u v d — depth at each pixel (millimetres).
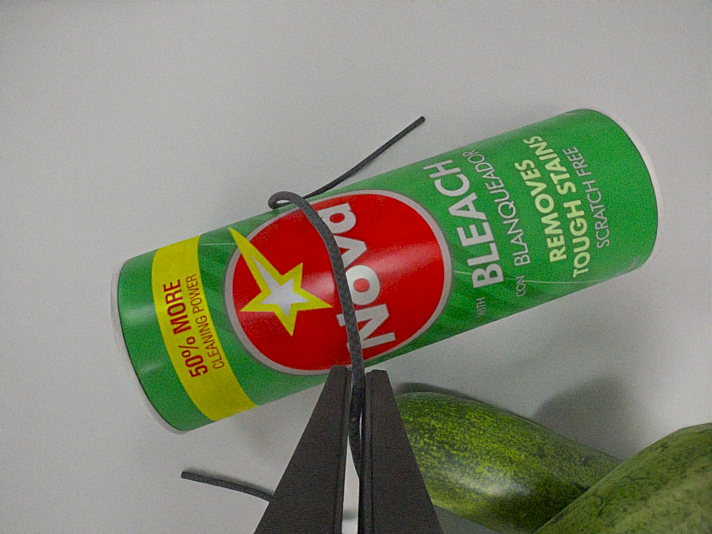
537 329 210
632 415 199
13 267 226
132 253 226
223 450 200
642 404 200
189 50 257
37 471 200
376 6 261
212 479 195
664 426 197
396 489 76
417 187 162
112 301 152
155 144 242
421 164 173
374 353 164
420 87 246
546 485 155
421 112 242
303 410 203
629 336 208
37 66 257
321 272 152
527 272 160
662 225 163
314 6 262
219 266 154
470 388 204
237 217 229
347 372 111
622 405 200
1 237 230
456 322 165
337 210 161
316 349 155
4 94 253
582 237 159
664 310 210
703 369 203
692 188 226
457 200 157
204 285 152
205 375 151
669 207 223
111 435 203
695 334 207
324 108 244
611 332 208
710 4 255
